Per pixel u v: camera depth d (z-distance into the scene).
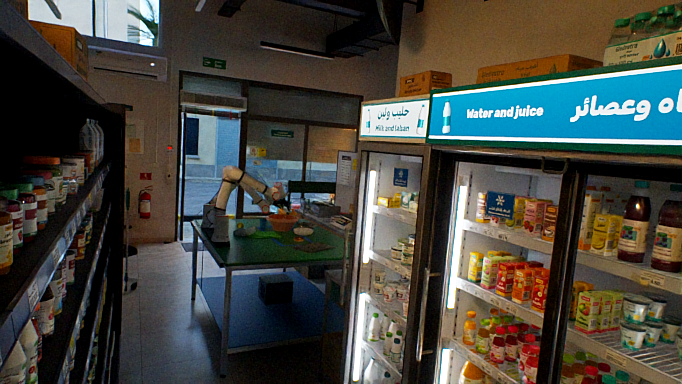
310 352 3.738
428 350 1.860
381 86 8.385
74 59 1.702
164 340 3.768
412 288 1.911
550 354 1.320
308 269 5.322
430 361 1.878
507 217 1.511
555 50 2.043
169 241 7.085
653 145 0.989
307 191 5.818
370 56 8.195
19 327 0.581
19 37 0.556
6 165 2.066
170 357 3.495
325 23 7.723
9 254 0.676
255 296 4.308
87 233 2.025
